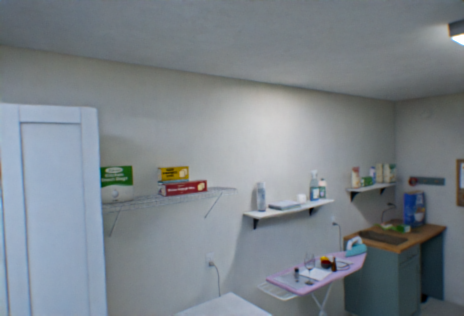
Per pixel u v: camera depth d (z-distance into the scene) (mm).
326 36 1566
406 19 1379
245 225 2532
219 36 1519
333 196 3286
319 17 1328
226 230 2413
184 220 2183
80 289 1250
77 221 1241
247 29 1439
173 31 1435
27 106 1128
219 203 2369
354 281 3323
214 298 2348
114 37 1488
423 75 2573
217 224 2359
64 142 1210
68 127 1218
